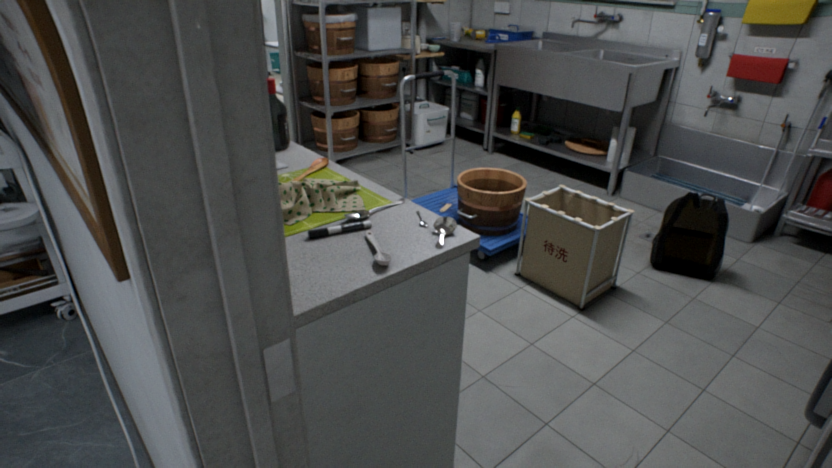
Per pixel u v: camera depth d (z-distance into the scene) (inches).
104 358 73.70
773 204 119.32
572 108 168.36
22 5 17.56
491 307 92.79
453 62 192.17
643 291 98.81
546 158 168.14
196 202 17.53
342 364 39.97
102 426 66.63
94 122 15.68
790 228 125.79
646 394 74.42
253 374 21.40
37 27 17.62
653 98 139.13
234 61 16.62
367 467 47.55
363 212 49.31
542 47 165.37
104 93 14.64
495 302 94.27
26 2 17.29
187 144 16.61
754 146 129.26
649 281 102.10
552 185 146.89
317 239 44.68
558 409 71.58
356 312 38.84
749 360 81.40
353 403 42.67
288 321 22.22
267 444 23.47
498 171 114.06
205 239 18.26
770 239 120.07
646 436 67.51
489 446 65.73
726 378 77.60
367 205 51.17
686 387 75.78
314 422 40.29
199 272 18.57
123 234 17.69
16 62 30.44
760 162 129.27
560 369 78.82
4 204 75.28
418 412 49.89
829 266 109.37
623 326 88.82
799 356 82.70
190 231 17.77
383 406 45.66
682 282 102.05
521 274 102.37
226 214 17.94
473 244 45.72
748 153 130.82
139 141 15.58
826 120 116.66
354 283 38.59
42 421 67.51
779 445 66.88
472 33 178.68
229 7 15.87
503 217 105.25
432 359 48.12
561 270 94.12
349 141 153.83
